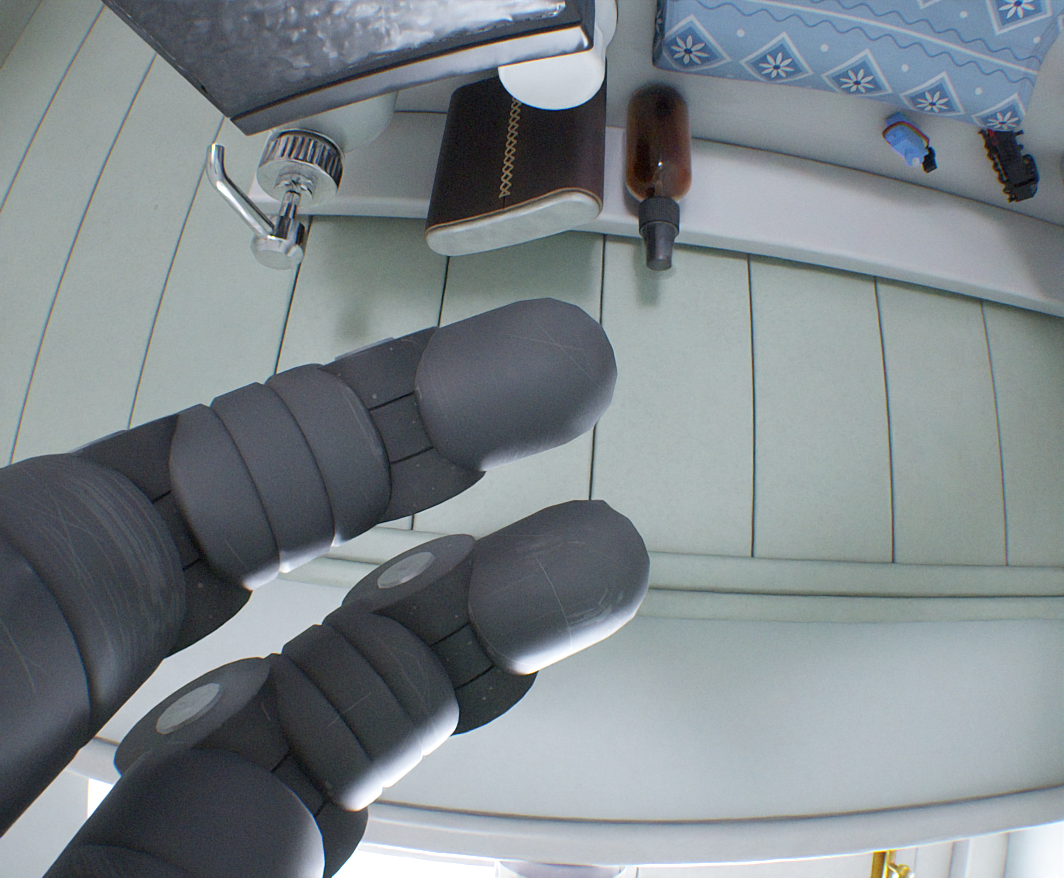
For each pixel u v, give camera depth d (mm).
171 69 425
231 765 51
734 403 367
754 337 379
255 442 62
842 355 378
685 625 349
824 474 359
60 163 402
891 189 380
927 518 354
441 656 71
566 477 353
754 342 379
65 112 415
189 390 359
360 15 153
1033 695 339
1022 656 346
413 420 74
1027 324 392
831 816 321
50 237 385
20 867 291
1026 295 367
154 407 355
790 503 354
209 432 61
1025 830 380
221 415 64
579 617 73
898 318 386
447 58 171
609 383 77
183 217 390
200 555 59
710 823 320
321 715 60
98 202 392
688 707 337
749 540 348
